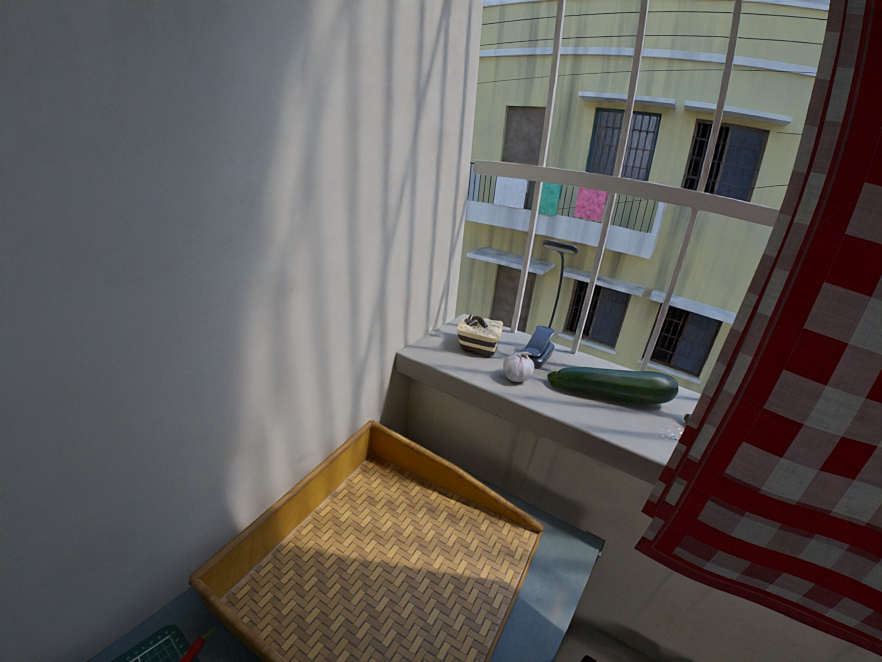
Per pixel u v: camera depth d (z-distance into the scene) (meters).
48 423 0.278
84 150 0.239
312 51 0.353
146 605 0.412
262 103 0.336
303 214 0.424
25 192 0.218
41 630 0.306
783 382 0.206
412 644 0.389
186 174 0.308
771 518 0.234
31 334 0.251
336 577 0.459
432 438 0.772
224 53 0.289
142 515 0.378
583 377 0.557
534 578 0.465
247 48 0.303
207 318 0.374
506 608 0.427
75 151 0.234
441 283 0.722
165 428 0.374
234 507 0.488
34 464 0.276
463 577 0.464
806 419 0.201
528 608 0.430
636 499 0.535
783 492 0.224
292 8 0.317
